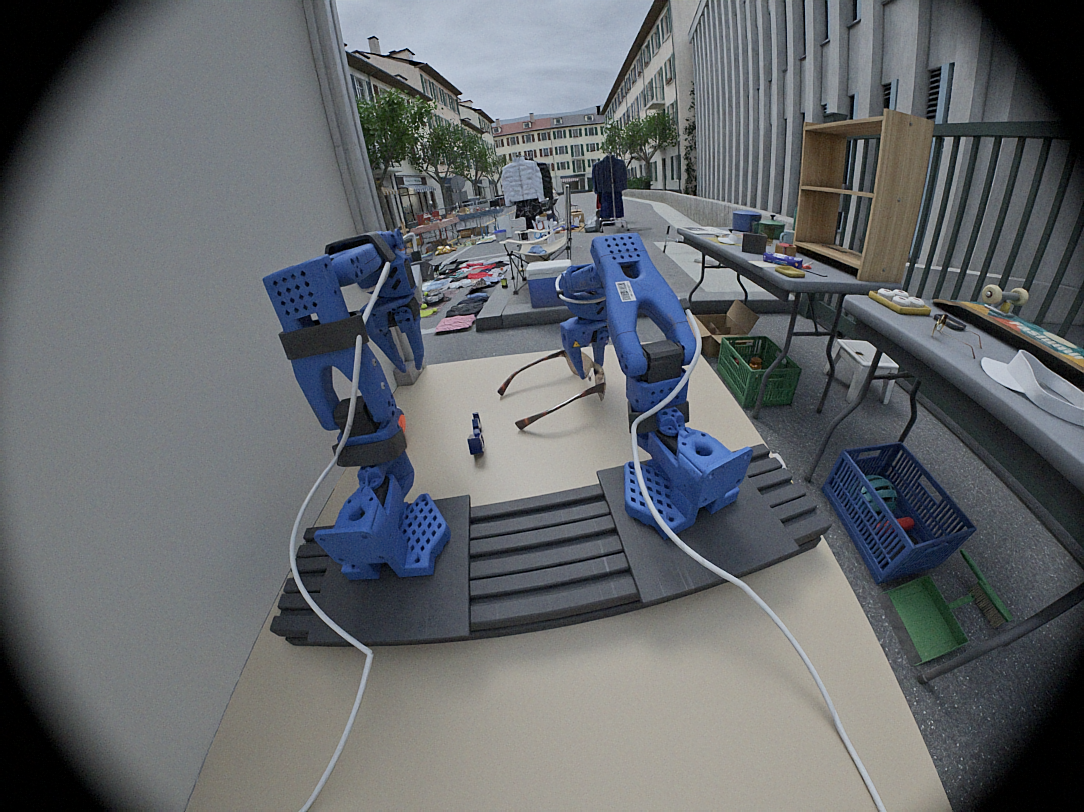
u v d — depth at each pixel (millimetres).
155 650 152
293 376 374
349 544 220
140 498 173
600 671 228
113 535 146
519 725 200
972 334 557
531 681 227
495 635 256
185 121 184
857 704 157
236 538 263
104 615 124
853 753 130
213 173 231
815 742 148
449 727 200
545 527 309
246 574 265
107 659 115
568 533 298
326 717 200
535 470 425
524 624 254
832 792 118
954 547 667
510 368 652
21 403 93
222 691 196
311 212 395
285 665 235
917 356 572
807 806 117
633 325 278
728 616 244
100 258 140
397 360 416
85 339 135
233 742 169
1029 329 446
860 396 930
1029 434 307
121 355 165
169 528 194
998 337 530
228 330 275
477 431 474
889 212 807
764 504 279
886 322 660
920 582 720
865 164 1450
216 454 255
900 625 648
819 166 1107
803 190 1186
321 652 248
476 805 153
